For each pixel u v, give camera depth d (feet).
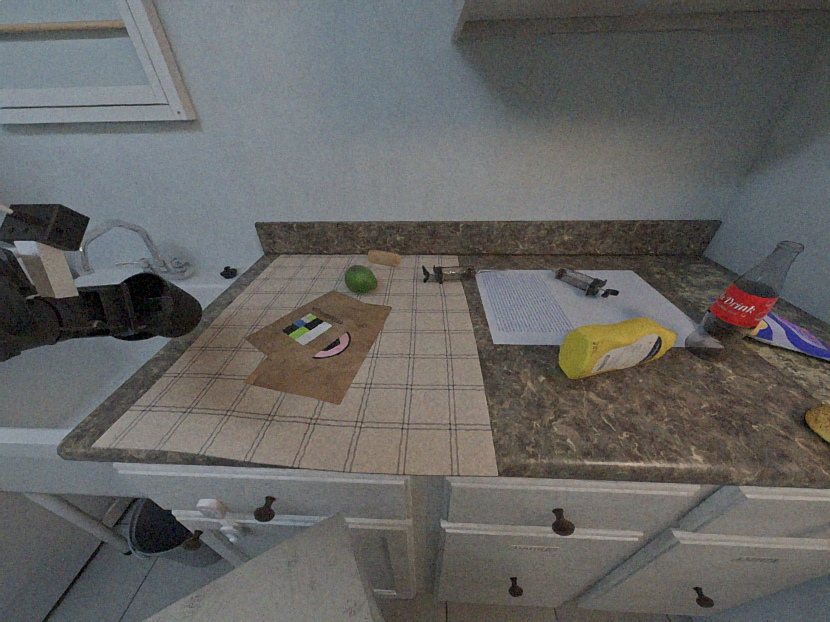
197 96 2.245
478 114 2.232
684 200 2.524
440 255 2.820
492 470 1.167
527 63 2.047
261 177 2.569
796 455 1.199
